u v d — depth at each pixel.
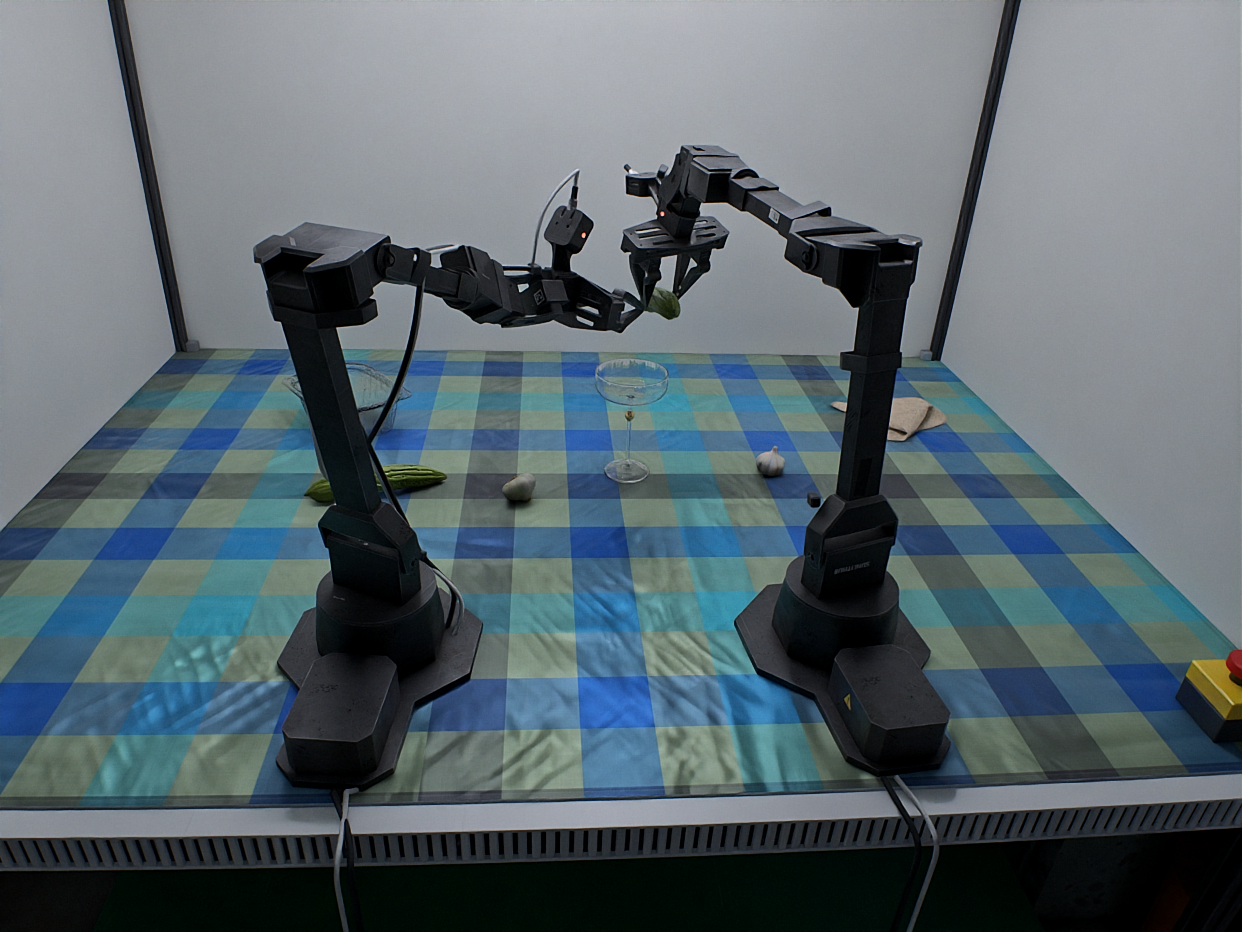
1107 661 0.984
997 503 1.291
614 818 0.776
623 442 1.414
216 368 1.610
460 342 1.726
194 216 1.571
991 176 1.585
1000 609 1.063
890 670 0.877
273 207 1.574
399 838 0.761
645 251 1.114
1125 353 1.217
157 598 1.013
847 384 1.666
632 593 1.062
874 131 1.584
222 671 0.912
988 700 0.922
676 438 1.434
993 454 1.433
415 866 1.447
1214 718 0.875
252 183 1.551
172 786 0.779
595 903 1.403
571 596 1.052
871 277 0.797
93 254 1.352
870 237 0.847
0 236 1.111
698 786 0.807
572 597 1.051
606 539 1.164
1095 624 1.044
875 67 1.530
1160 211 1.142
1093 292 1.289
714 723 0.878
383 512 0.848
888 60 1.526
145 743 0.821
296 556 1.100
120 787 0.774
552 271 1.061
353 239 0.726
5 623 0.961
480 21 1.451
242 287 1.641
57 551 1.085
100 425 1.380
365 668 0.848
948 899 1.431
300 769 0.785
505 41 1.469
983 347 1.620
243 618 0.989
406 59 1.471
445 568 1.091
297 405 1.485
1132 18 1.188
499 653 0.957
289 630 0.975
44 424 1.219
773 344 1.776
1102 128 1.261
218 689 0.889
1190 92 1.082
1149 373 1.167
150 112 1.480
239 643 0.952
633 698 0.905
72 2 1.271
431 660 0.925
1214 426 1.050
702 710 0.894
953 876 1.470
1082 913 1.607
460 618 0.965
